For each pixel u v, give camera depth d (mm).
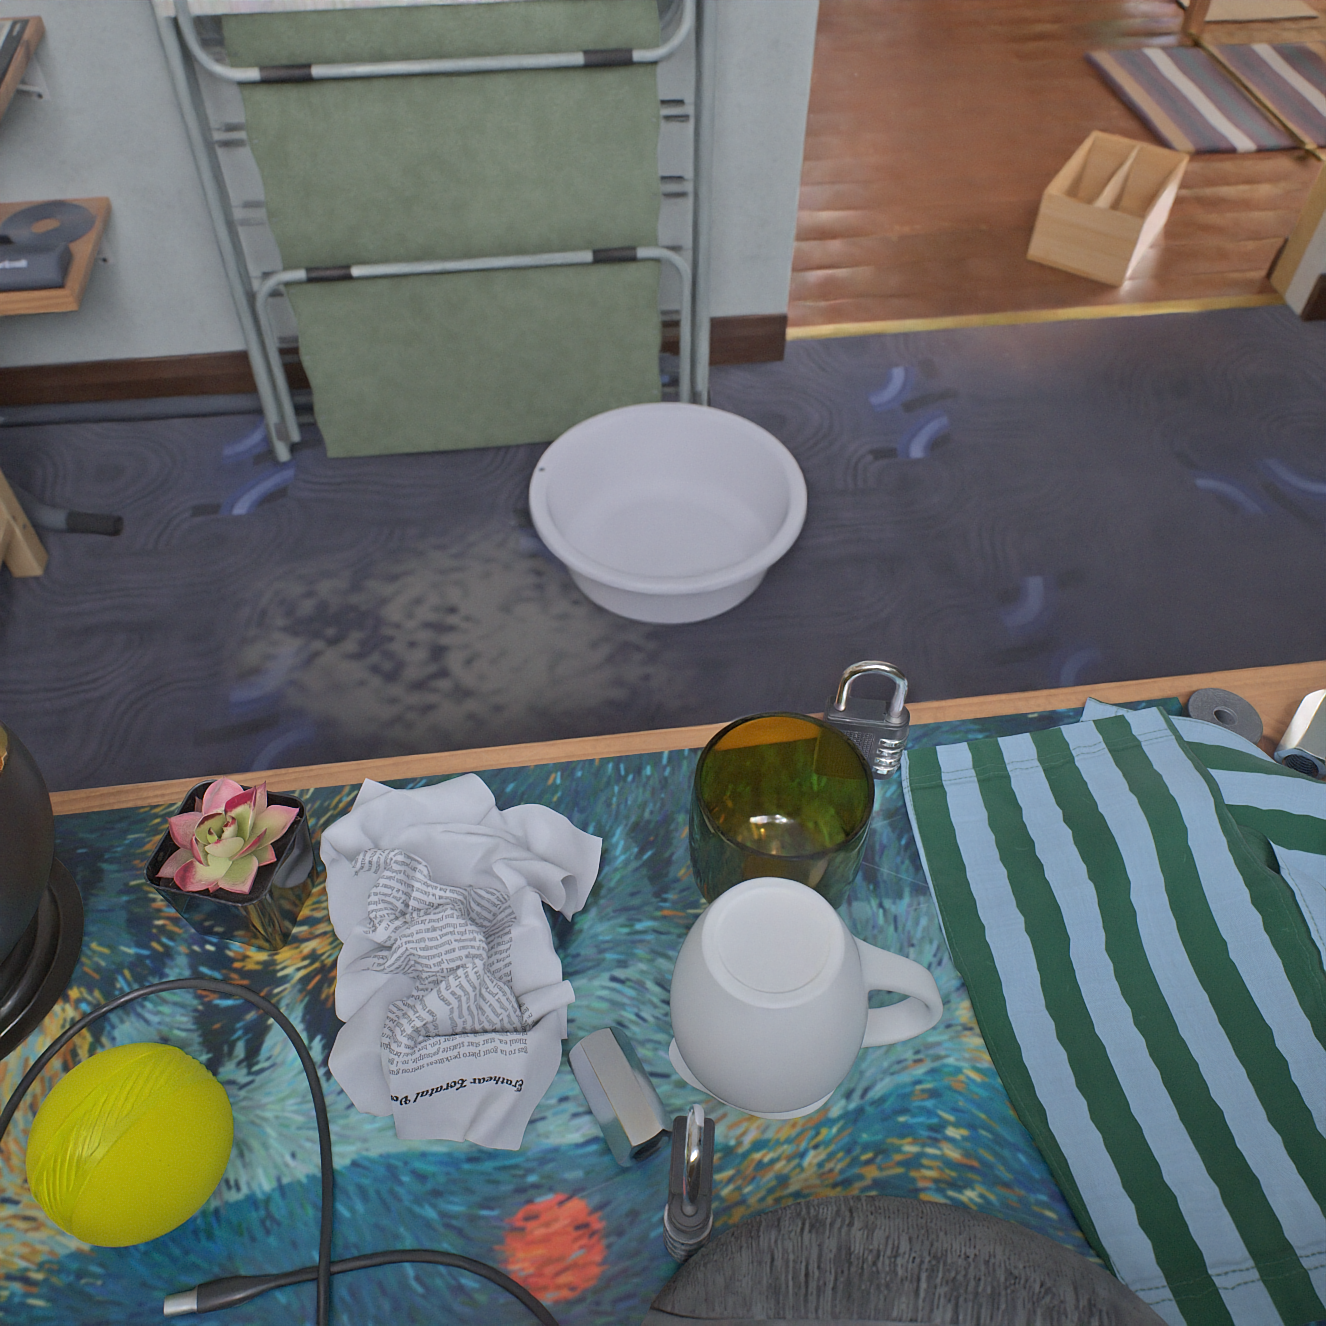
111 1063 430
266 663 1624
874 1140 479
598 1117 470
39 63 1575
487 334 1755
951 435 1960
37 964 516
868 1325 329
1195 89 2805
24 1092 486
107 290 1836
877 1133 481
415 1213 460
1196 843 551
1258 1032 503
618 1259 450
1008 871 556
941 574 1748
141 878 555
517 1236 455
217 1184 444
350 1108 486
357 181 1575
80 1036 505
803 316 2183
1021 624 1683
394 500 1843
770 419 1983
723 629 1672
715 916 432
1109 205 2313
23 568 1714
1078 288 2252
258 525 1804
